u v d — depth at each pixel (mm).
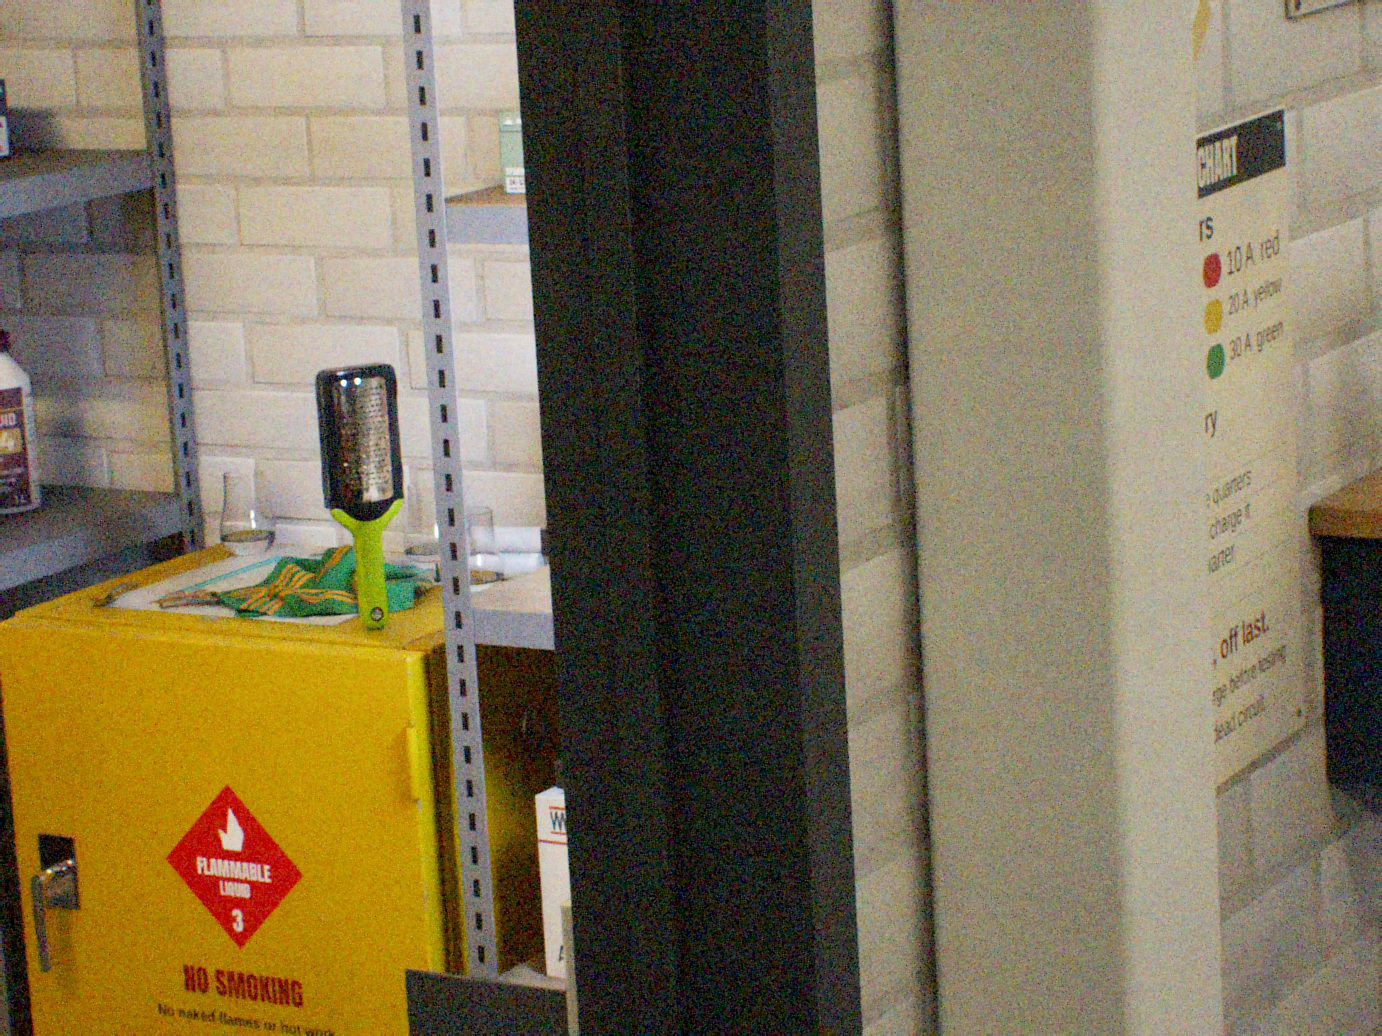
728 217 2029
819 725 2083
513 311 4715
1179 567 2158
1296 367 2649
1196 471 2172
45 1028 4702
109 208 5000
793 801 2079
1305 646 2688
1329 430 2705
